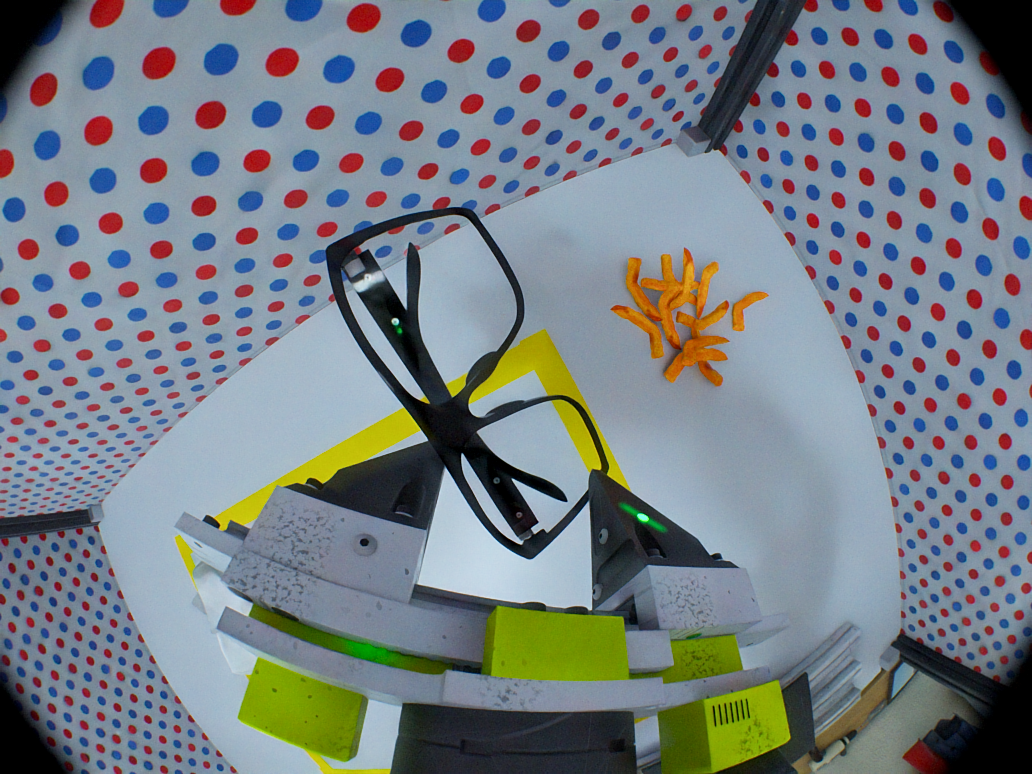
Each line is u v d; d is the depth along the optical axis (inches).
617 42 6.92
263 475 13.00
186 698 11.84
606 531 4.72
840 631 9.88
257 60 3.76
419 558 3.08
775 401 11.86
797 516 11.23
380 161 8.33
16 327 3.01
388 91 6.27
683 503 11.76
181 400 12.43
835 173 8.09
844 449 11.31
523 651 2.13
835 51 4.55
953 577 5.80
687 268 11.08
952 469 6.50
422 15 4.62
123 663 9.45
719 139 12.40
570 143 11.17
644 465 12.03
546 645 2.20
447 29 5.21
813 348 11.93
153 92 2.74
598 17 5.88
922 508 8.43
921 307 6.84
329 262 4.10
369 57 5.13
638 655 2.54
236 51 3.29
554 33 6.19
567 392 12.50
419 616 2.50
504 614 2.35
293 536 2.73
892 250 7.26
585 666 2.10
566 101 8.95
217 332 10.55
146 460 13.70
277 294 11.03
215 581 10.98
